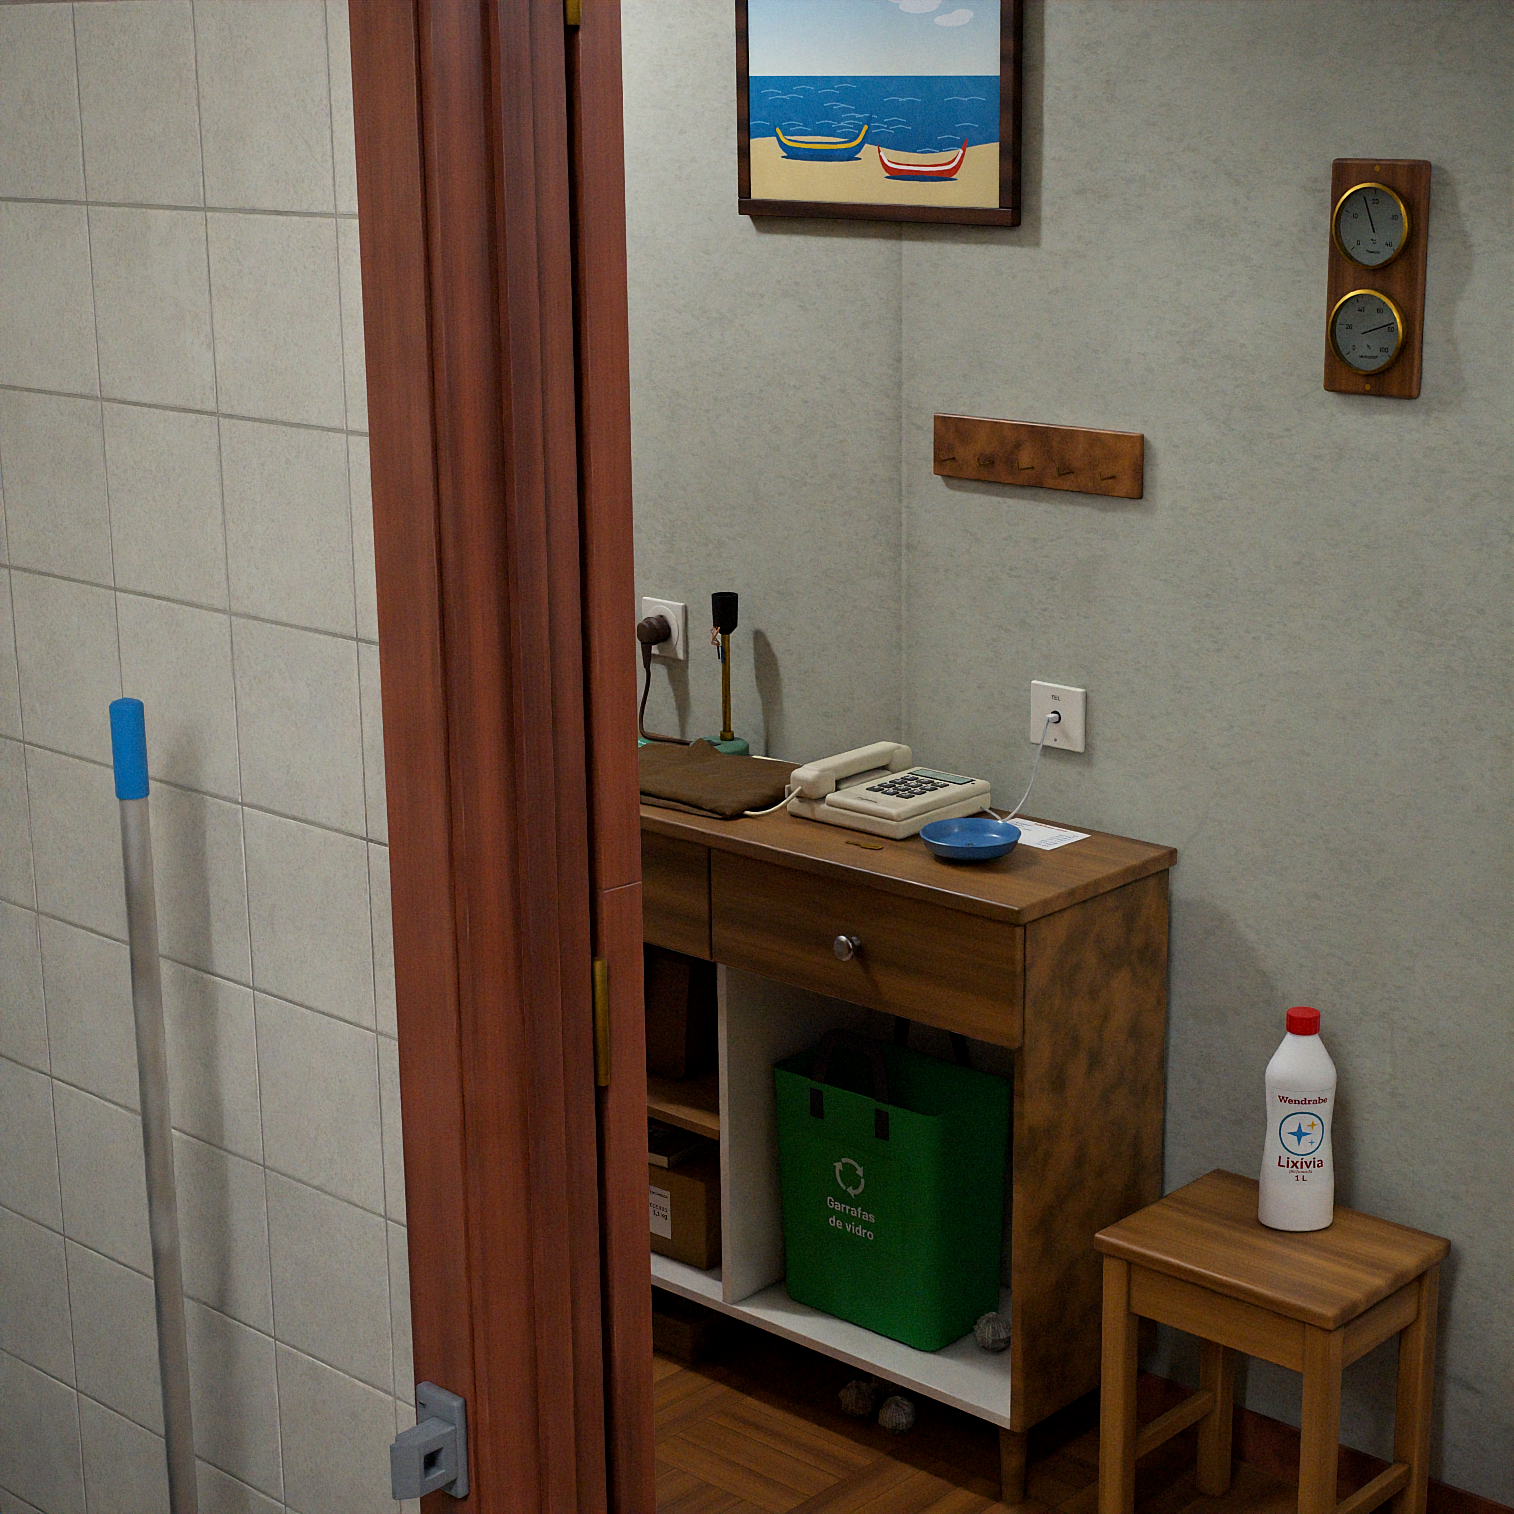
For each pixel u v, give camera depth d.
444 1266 2.035
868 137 3.487
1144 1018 3.388
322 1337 2.173
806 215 3.579
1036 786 3.527
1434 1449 3.307
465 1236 2.014
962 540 3.532
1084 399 3.358
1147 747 3.395
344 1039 2.076
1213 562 3.276
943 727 3.615
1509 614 3.025
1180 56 3.172
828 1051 3.512
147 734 2.177
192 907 2.181
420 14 1.798
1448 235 2.987
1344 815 3.220
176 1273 2.136
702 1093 3.720
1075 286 3.335
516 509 1.903
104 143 2.063
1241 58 3.118
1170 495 3.300
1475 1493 3.279
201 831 2.152
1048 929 3.203
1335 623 3.178
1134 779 3.419
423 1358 2.076
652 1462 2.192
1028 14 3.305
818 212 3.564
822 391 3.645
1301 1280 3.048
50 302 2.152
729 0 3.623
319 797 2.038
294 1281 2.185
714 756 3.766
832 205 3.545
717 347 3.760
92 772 2.242
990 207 3.378
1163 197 3.225
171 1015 2.232
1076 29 3.262
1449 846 3.133
